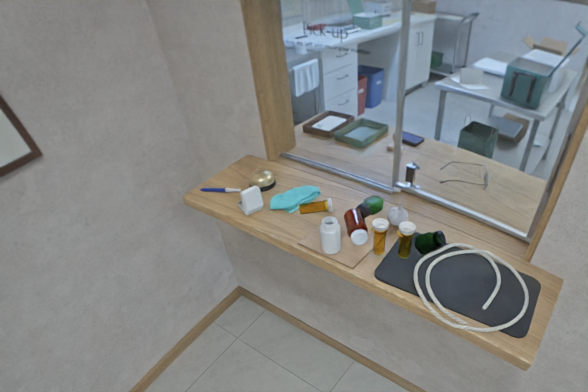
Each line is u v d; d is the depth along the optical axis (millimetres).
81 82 894
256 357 1899
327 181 1096
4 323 1027
